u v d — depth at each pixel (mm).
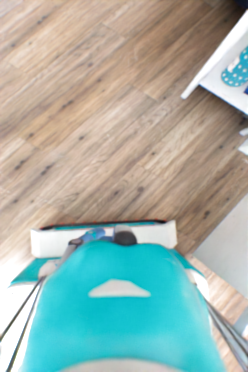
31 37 543
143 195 543
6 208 504
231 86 478
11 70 531
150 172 549
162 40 582
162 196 548
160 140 568
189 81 581
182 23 592
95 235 147
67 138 533
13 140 518
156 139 558
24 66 535
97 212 527
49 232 382
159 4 589
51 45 547
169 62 579
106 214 529
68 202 521
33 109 529
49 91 537
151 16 584
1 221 501
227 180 571
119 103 555
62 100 539
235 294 549
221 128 581
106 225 475
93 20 564
